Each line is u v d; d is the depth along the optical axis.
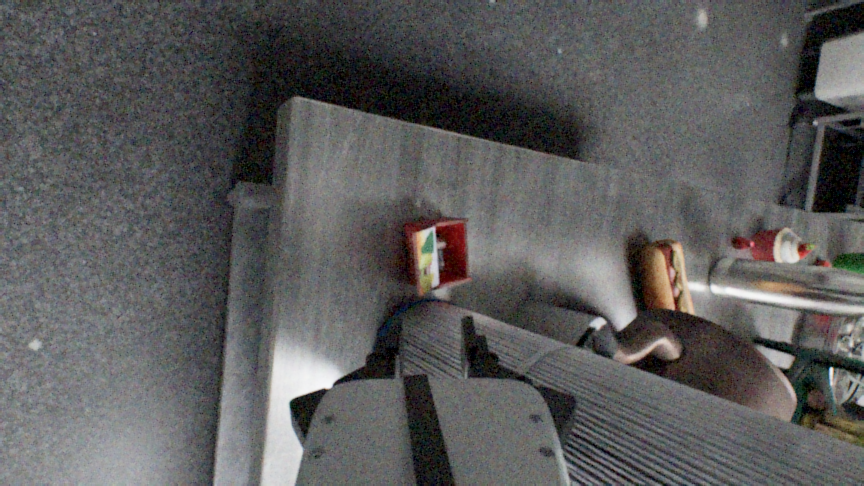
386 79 1.355
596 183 0.602
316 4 1.230
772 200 2.640
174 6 1.068
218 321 1.180
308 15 1.222
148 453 1.130
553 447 0.169
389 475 0.153
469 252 0.506
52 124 0.978
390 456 0.161
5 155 0.947
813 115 2.780
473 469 0.155
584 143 1.816
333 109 0.411
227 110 1.143
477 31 1.504
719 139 2.304
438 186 0.476
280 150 0.410
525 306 0.547
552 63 1.687
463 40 1.479
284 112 0.405
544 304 0.532
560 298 0.588
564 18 1.695
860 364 0.742
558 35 1.688
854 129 2.959
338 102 1.286
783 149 2.643
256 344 1.001
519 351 0.331
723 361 0.483
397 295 0.464
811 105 2.753
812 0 2.618
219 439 0.981
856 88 2.391
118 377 1.081
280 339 0.407
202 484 1.201
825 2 2.694
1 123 0.940
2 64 0.933
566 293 0.593
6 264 0.963
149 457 1.132
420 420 0.174
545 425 0.180
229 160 1.156
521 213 0.540
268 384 0.406
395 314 0.461
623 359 0.446
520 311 0.545
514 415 0.184
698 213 0.731
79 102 0.997
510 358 0.326
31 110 0.960
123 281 1.067
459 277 0.469
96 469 1.079
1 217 0.953
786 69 2.562
